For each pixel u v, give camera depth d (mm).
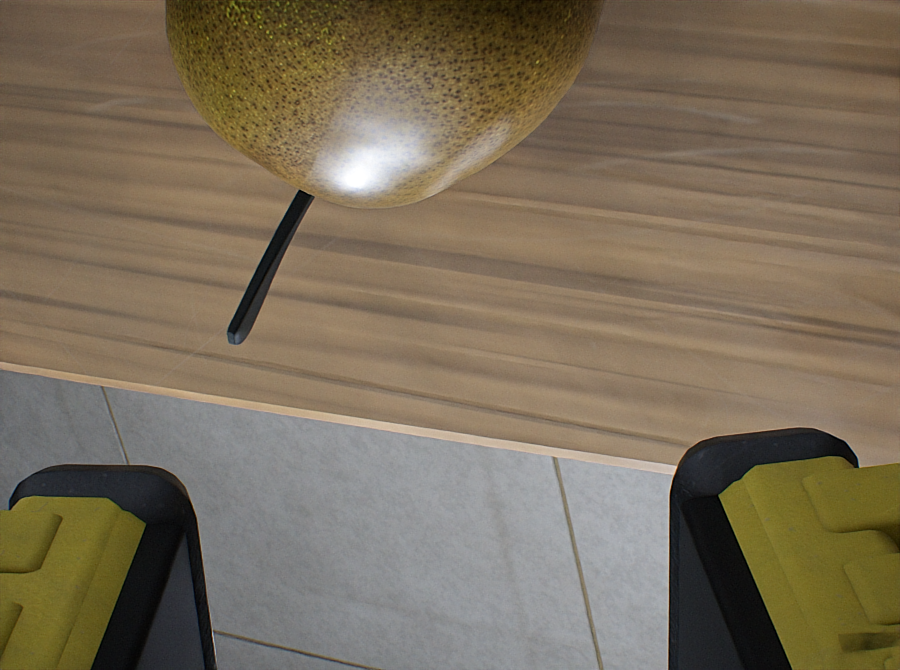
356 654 1980
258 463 1903
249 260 465
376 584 1907
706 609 139
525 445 451
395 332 453
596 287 416
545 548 1762
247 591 2018
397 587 1893
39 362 527
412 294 444
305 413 485
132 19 444
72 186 484
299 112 326
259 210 455
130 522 145
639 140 391
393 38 315
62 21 456
